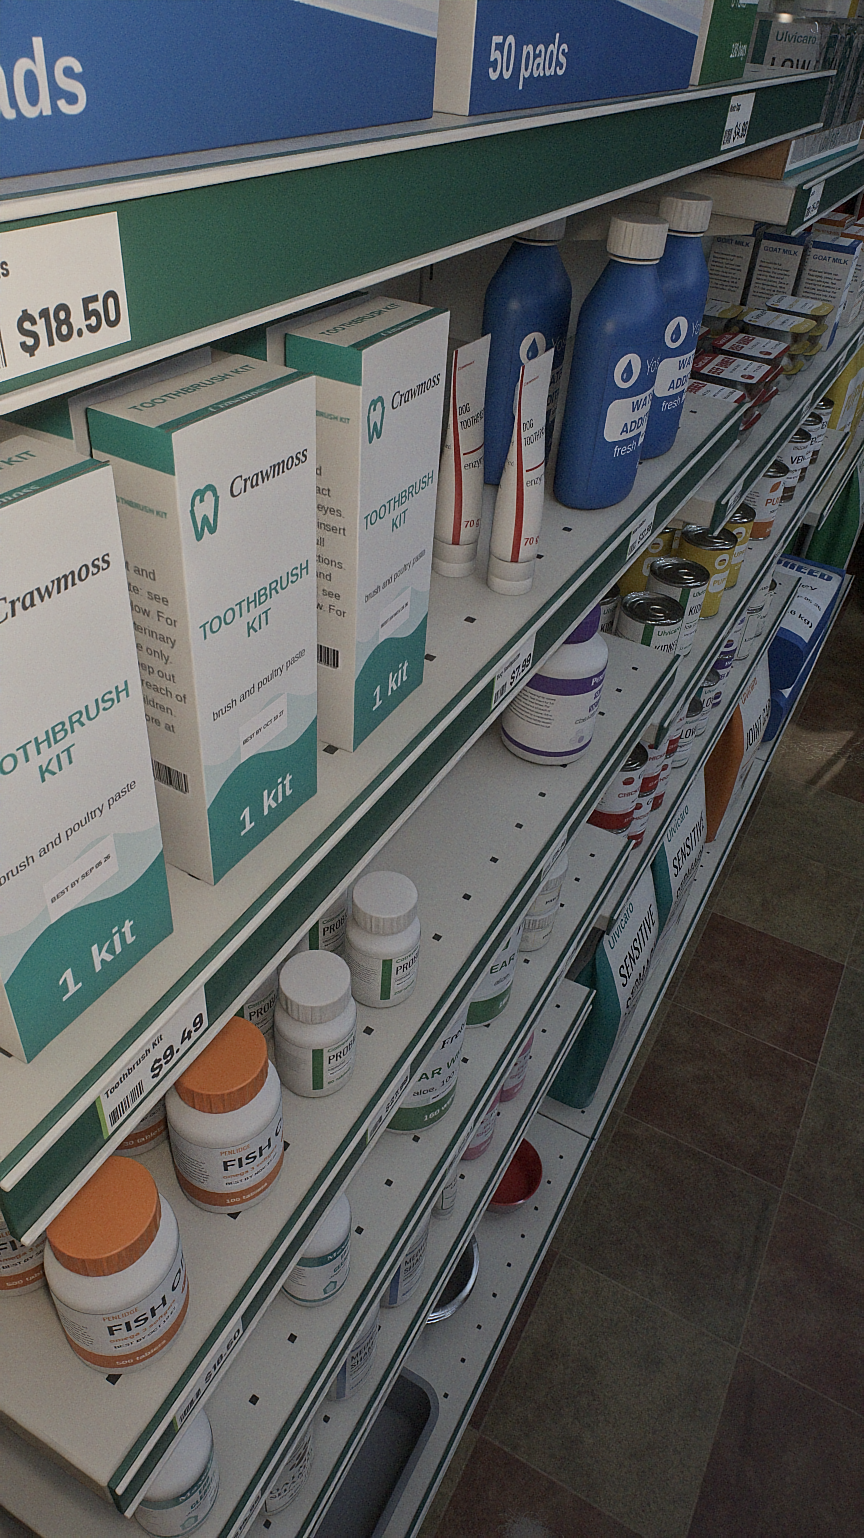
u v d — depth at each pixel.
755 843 2.535
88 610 0.292
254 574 0.362
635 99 0.466
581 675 0.892
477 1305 1.465
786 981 2.187
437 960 0.759
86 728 0.309
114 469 0.319
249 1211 0.598
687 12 0.523
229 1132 0.546
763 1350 1.588
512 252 0.689
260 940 0.417
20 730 0.285
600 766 0.957
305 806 0.461
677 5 0.508
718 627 1.390
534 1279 1.649
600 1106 1.739
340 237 0.299
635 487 0.780
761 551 1.590
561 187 0.423
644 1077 1.969
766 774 2.763
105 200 0.215
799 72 0.765
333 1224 0.773
